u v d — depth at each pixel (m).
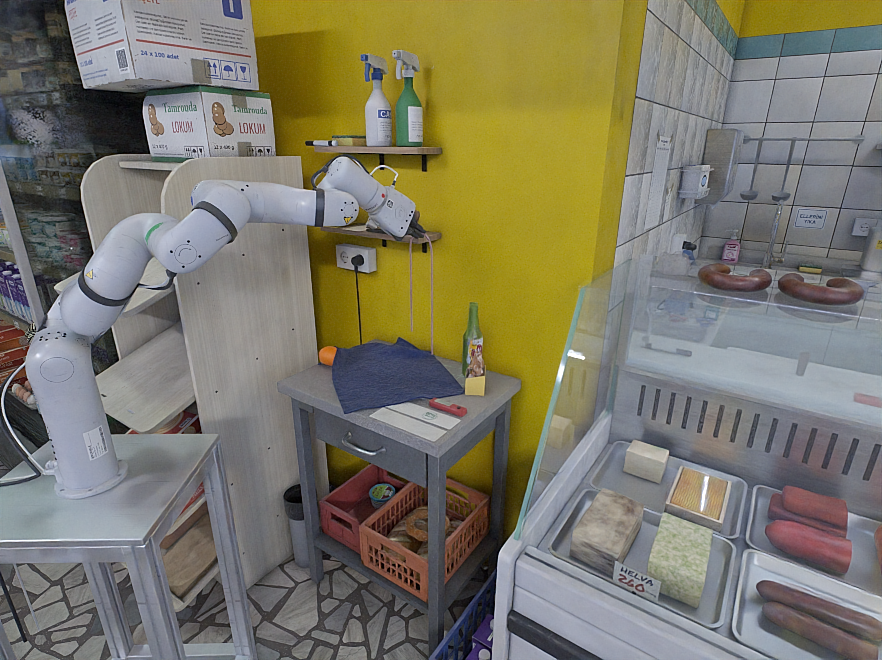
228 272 1.448
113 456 1.016
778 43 2.442
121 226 0.927
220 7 1.311
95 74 1.350
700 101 2.042
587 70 1.188
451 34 1.355
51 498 0.966
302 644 1.569
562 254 1.354
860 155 2.388
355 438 1.417
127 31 1.173
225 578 1.293
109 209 1.572
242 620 1.345
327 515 1.693
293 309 1.674
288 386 1.483
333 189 1.137
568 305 1.386
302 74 1.697
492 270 1.492
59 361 0.885
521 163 1.347
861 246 2.481
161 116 1.437
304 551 1.823
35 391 0.900
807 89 2.429
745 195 2.595
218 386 1.497
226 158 1.372
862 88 2.319
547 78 1.246
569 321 1.398
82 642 1.570
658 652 0.885
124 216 1.611
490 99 1.345
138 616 1.656
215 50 1.325
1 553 0.875
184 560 1.670
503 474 1.631
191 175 1.303
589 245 1.305
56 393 0.902
